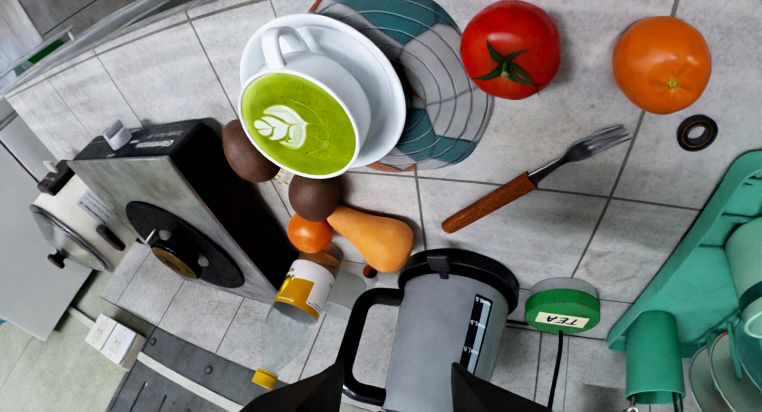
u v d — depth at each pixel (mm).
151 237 492
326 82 224
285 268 553
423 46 242
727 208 231
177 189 368
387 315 629
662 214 278
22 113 549
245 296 611
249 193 458
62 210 528
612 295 403
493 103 263
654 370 337
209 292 747
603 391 450
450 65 247
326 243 452
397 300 465
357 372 569
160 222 468
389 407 369
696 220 258
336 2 233
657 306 376
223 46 297
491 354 390
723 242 259
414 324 412
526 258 405
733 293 303
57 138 579
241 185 440
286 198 470
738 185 193
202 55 312
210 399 580
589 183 287
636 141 236
